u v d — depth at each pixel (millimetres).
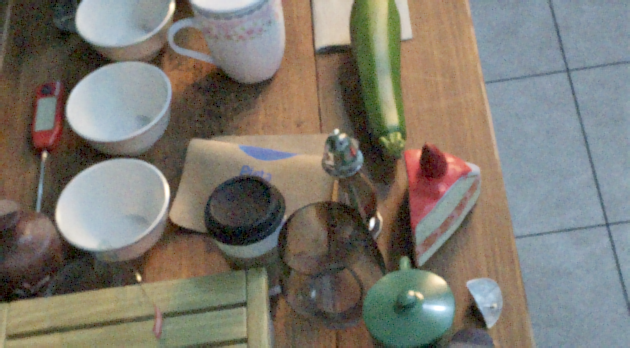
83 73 1251
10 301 1044
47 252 1018
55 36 1292
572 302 1870
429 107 1159
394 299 940
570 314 1857
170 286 992
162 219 1059
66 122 1211
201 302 978
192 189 1109
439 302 935
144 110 1193
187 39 1262
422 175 1023
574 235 1946
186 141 1174
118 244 1098
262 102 1193
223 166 1097
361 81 1143
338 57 1217
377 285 954
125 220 1115
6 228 990
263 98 1196
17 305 1001
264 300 972
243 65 1174
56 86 1224
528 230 1964
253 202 978
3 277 1011
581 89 2136
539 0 2287
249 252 979
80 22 1226
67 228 1070
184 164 1156
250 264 993
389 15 1172
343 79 1197
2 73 1216
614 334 1825
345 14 1251
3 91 1212
